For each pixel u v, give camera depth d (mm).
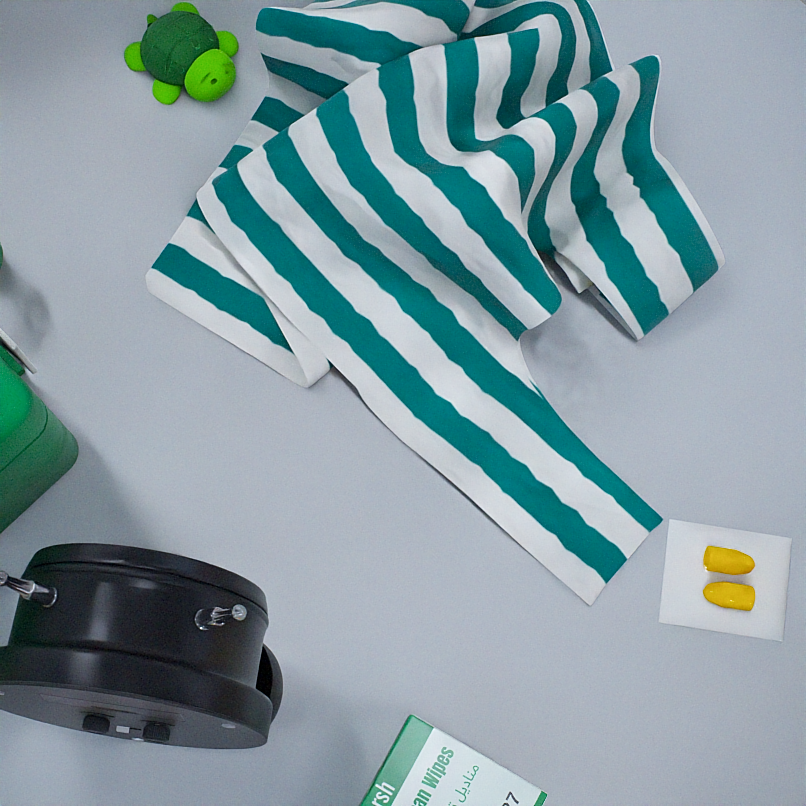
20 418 588
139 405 701
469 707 670
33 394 597
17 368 632
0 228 720
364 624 678
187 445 696
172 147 733
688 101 747
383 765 629
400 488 694
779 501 697
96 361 705
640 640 680
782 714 673
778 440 705
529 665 675
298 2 755
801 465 702
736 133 743
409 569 685
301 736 665
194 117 738
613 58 752
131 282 715
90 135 734
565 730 669
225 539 686
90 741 662
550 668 675
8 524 677
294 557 685
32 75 741
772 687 676
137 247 720
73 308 711
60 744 661
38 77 741
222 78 725
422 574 684
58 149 731
